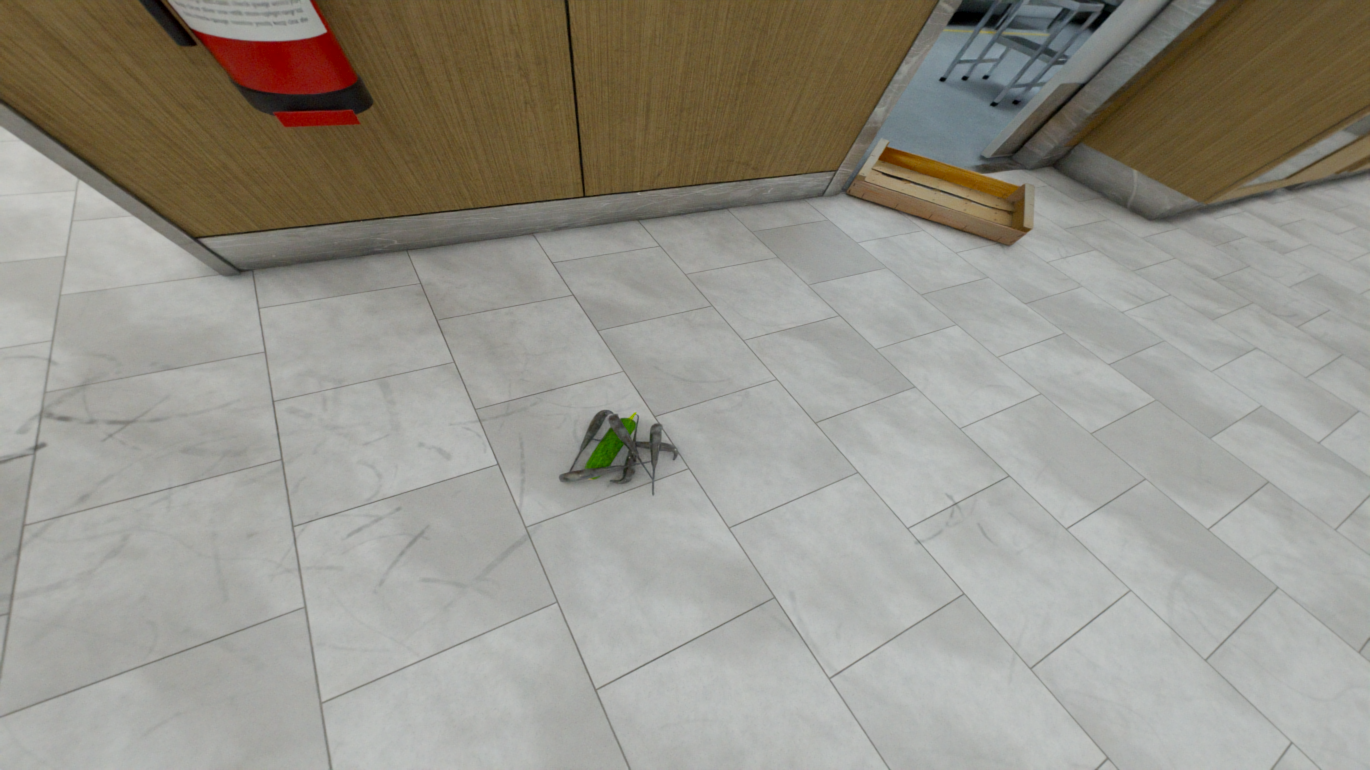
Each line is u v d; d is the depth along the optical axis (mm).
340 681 493
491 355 790
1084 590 686
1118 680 614
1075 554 721
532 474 669
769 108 927
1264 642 678
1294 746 596
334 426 669
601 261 988
